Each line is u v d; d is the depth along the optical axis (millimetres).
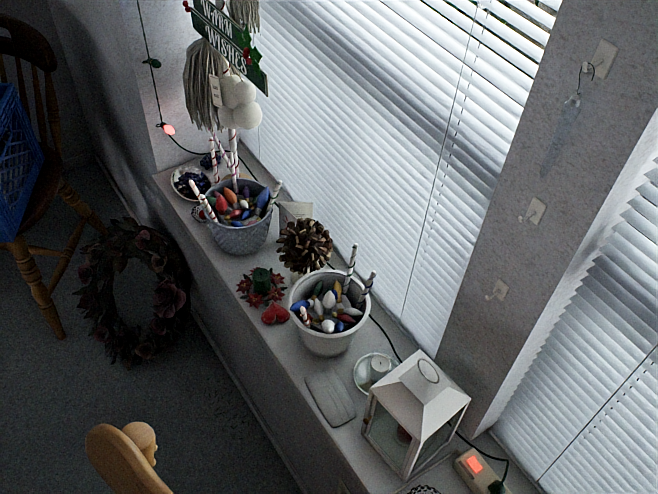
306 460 1539
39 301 1854
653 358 768
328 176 1356
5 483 1675
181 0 1344
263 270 1363
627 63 589
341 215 1370
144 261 1851
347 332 1185
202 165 1637
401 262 1235
